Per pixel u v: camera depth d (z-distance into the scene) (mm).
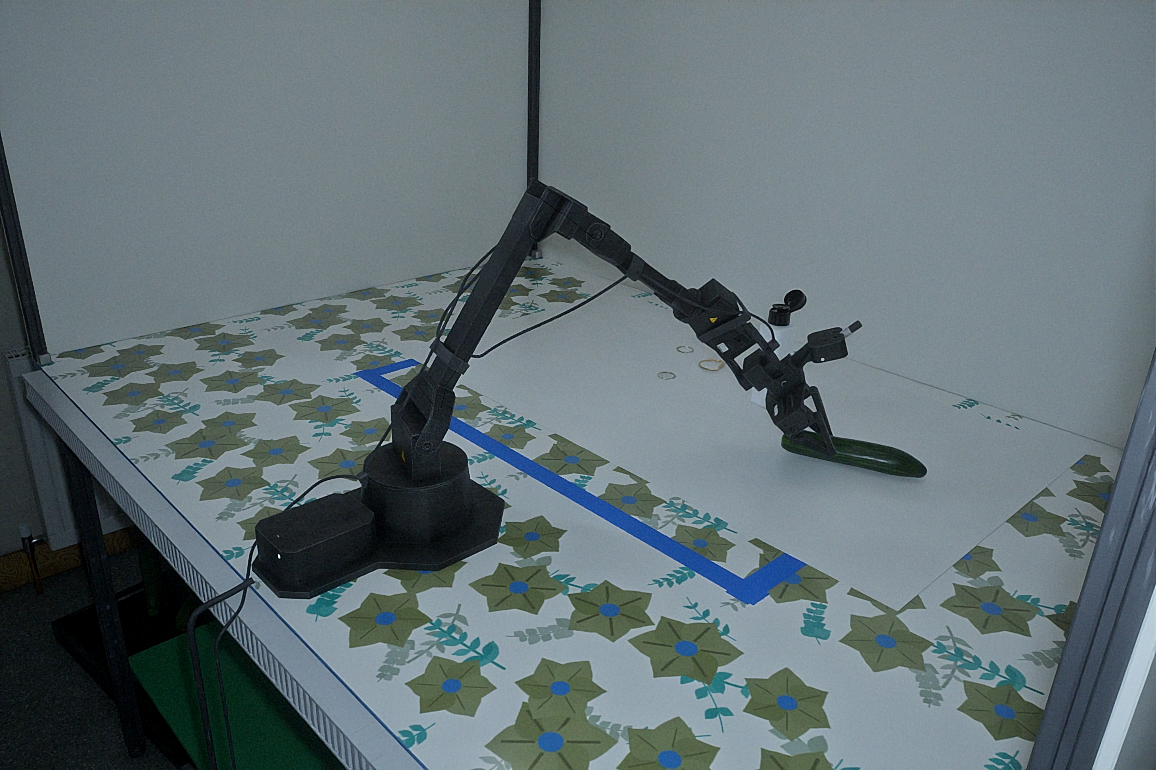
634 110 1877
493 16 1947
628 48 1847
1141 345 1288
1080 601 312
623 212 1973
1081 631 314
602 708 820
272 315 1763
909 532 1108
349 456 1244
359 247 1894
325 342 1638
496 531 1066
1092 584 307
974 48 1354
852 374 1575
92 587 1698
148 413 1347
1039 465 1283
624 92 1885
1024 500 1190
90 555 1655
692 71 1744
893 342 1573
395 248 1957
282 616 925
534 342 1669
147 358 1542
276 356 1569
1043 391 1405
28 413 2149
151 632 2203
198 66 1562
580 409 1406
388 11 1775
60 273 1512
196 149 1603
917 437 1354
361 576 991
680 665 876
